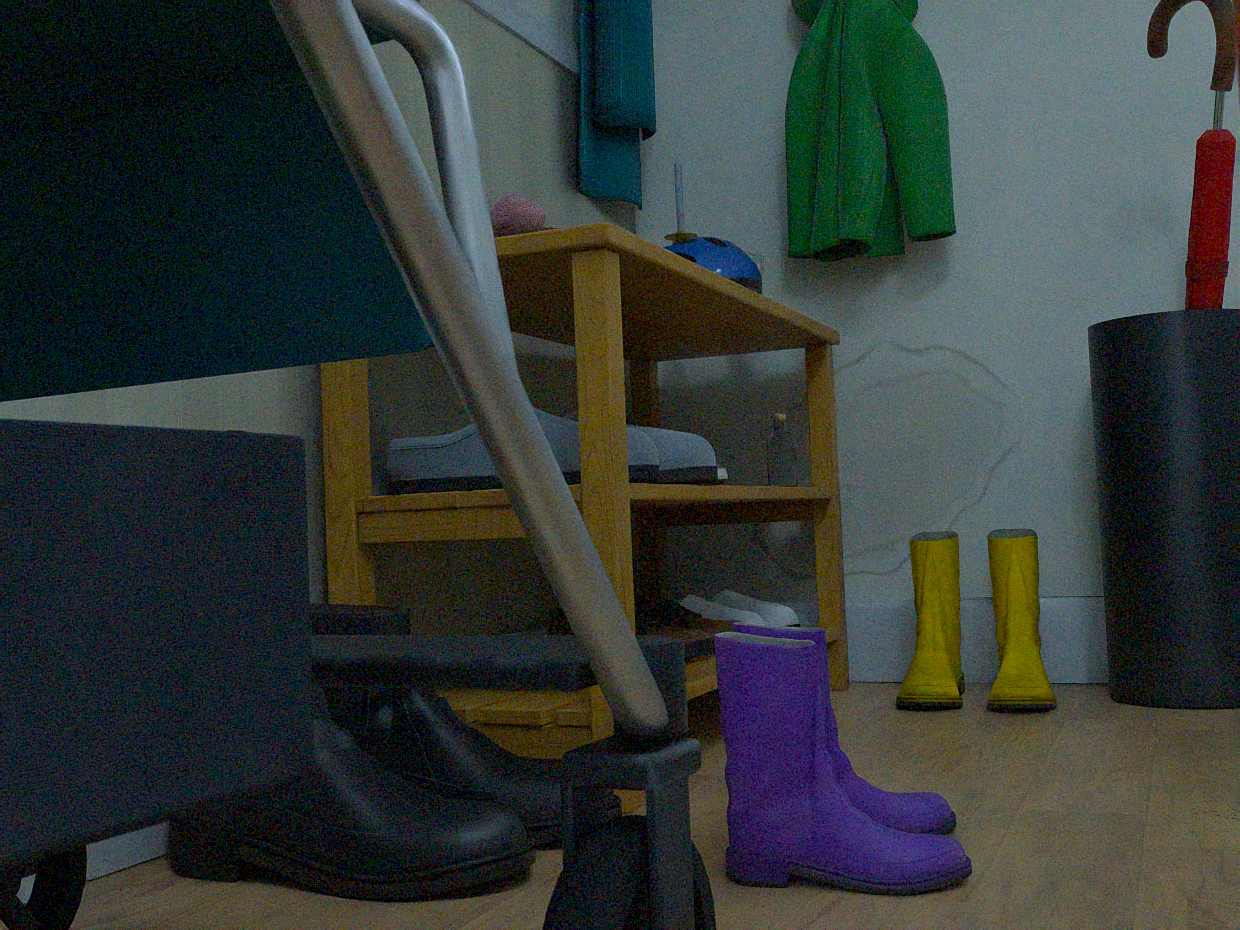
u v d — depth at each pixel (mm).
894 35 1867
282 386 1258
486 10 1679
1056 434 1856
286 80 539
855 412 1971
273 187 557
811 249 1914
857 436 1968
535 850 948
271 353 582
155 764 387
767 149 2037
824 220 1898
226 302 585
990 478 1891
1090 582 1833
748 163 2048
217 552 414
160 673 391
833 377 1909
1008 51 1897
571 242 1163
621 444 1170
